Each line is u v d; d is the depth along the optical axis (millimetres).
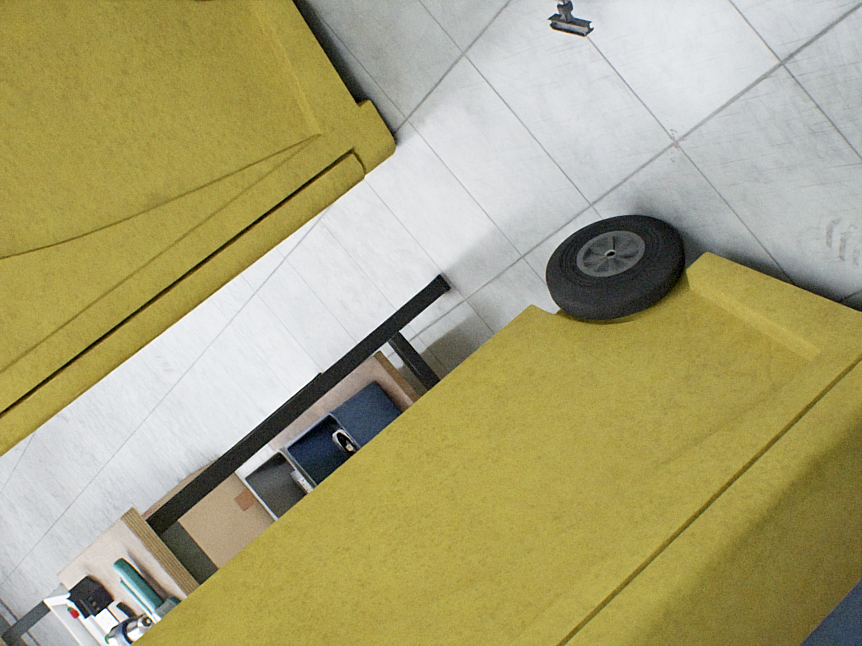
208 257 2913
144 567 3085
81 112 2815
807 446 2156
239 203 2907
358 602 2242
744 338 2384
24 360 2741
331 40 3007
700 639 2117
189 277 2868
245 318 4272
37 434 7111
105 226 2833
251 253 2919
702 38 2242
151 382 5295
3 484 8527
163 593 3107
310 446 3593
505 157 2816
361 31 2907
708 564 2082
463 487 2339
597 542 2165
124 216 2850
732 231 2470
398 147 3076
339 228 3495
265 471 3980
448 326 3404
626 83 2432
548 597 2124
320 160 2975
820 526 2202
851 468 2204
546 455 2335
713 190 2440
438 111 2885
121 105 2846
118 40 2843
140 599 3123
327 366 4056
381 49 2895
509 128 2749
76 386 2781
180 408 5238
